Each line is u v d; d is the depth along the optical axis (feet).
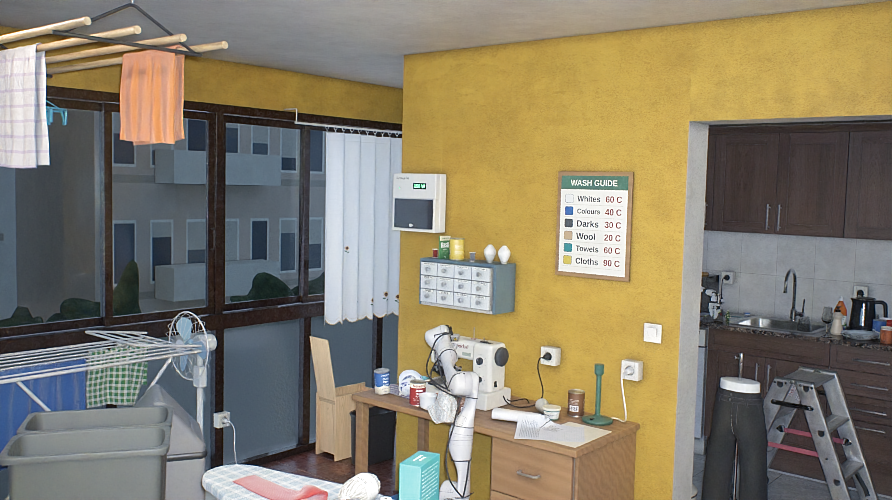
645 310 11.816
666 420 11.678
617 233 12.000
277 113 16.844
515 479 11.128
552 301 12.806
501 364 12.293
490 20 11.377
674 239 11.494
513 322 13.292
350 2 10.469
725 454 12.587
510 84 13.143
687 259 11.540
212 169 15.793
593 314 12.356
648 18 10.991
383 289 18.897
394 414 17.544
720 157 18.474
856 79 9.941
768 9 10.282
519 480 11.087
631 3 10.139
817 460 16.830
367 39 13.099
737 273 19.441
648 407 11.847
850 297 17.894
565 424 11.616
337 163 17.611
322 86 17.711
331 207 17.686
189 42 13.799
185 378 14.842
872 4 9.798
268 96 16.645
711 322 17.947
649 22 11.249
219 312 16.083
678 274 11.477
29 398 11.825
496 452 11.313
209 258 15.869
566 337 12.671
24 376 11.771
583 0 10.042
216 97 15.720
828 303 18.185
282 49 14.286
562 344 12.722
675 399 11.580
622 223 11.943
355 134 17.926
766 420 14.926
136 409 10.541
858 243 17.750
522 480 11.055
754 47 10.693
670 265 11.547
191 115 15.372
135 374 13.623
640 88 11.728
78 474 8.778
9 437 11.660
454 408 11.906
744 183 18.184
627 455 11.600
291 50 14.370
